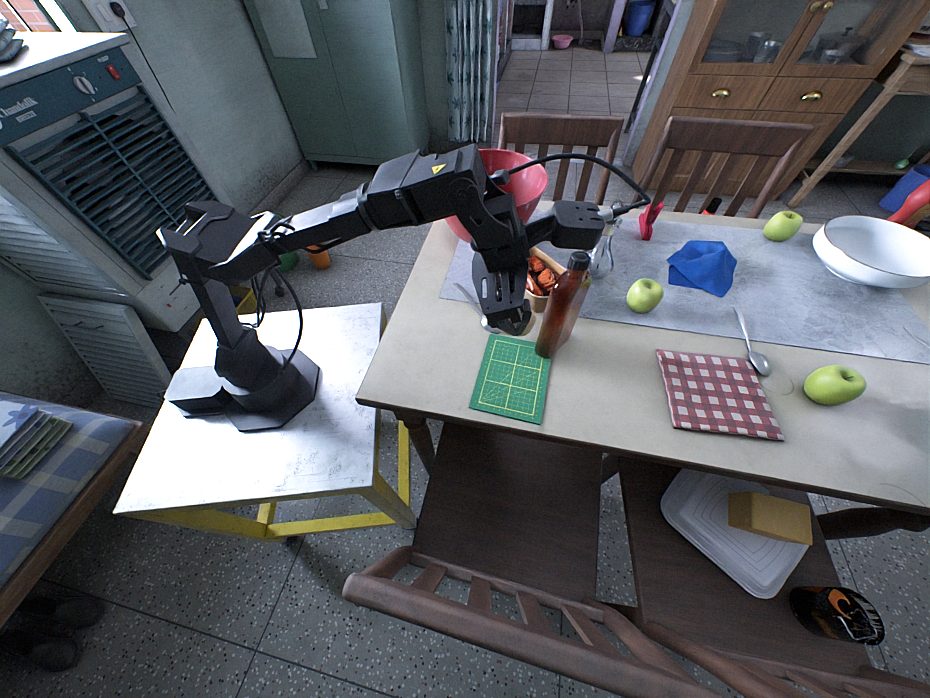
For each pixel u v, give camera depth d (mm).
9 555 802
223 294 492
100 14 1306
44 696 949
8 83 790
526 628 331
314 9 1839
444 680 939
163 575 1109
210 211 393
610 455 949
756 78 1754
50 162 883
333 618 1028
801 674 504
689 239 852
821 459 529
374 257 2030
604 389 614
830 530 786
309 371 749
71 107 902
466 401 610
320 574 1095
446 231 913
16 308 1236
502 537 753
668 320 701
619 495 1202
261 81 2119
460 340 693
